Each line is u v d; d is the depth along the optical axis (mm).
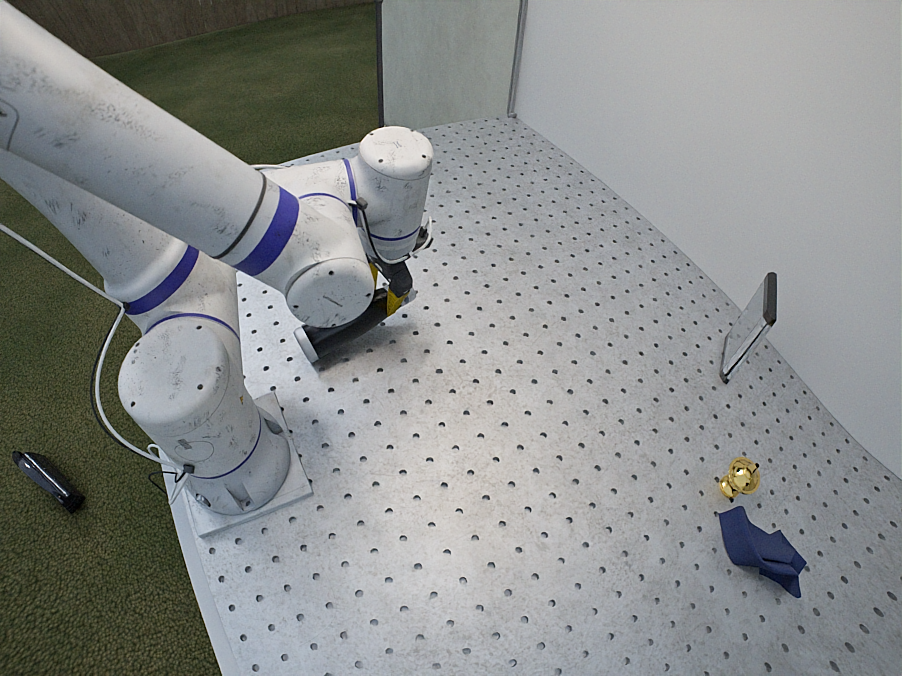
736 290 1031
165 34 4690
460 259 1087
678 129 1000
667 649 577
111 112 283
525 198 1255
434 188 1264
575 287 1048
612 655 578
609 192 1309
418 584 652
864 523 694
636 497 745
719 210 991
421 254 1092
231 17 4951
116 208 455
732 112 835
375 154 562
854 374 776
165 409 479
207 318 599
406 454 786
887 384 722
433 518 719
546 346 940
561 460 798
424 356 913
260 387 853
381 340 933
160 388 496
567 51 1209
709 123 906
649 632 597
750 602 614
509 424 829
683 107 953
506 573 666
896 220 634
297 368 883
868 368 745
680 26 844
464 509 730
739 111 818
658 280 1082
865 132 630
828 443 804
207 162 361
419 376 884
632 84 1062
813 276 805
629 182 1240
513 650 590
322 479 750
